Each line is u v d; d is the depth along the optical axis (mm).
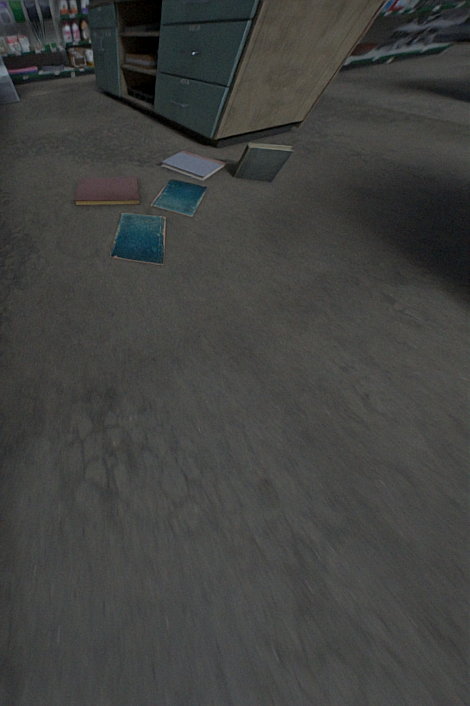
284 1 718
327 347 474
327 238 693
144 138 1384
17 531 328
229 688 242
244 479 349
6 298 618
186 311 554
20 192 1021
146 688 245
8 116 1972
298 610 270
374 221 732
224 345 491
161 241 726
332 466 352
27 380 469
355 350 466
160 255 683
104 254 710
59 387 456
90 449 386
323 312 528
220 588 284
